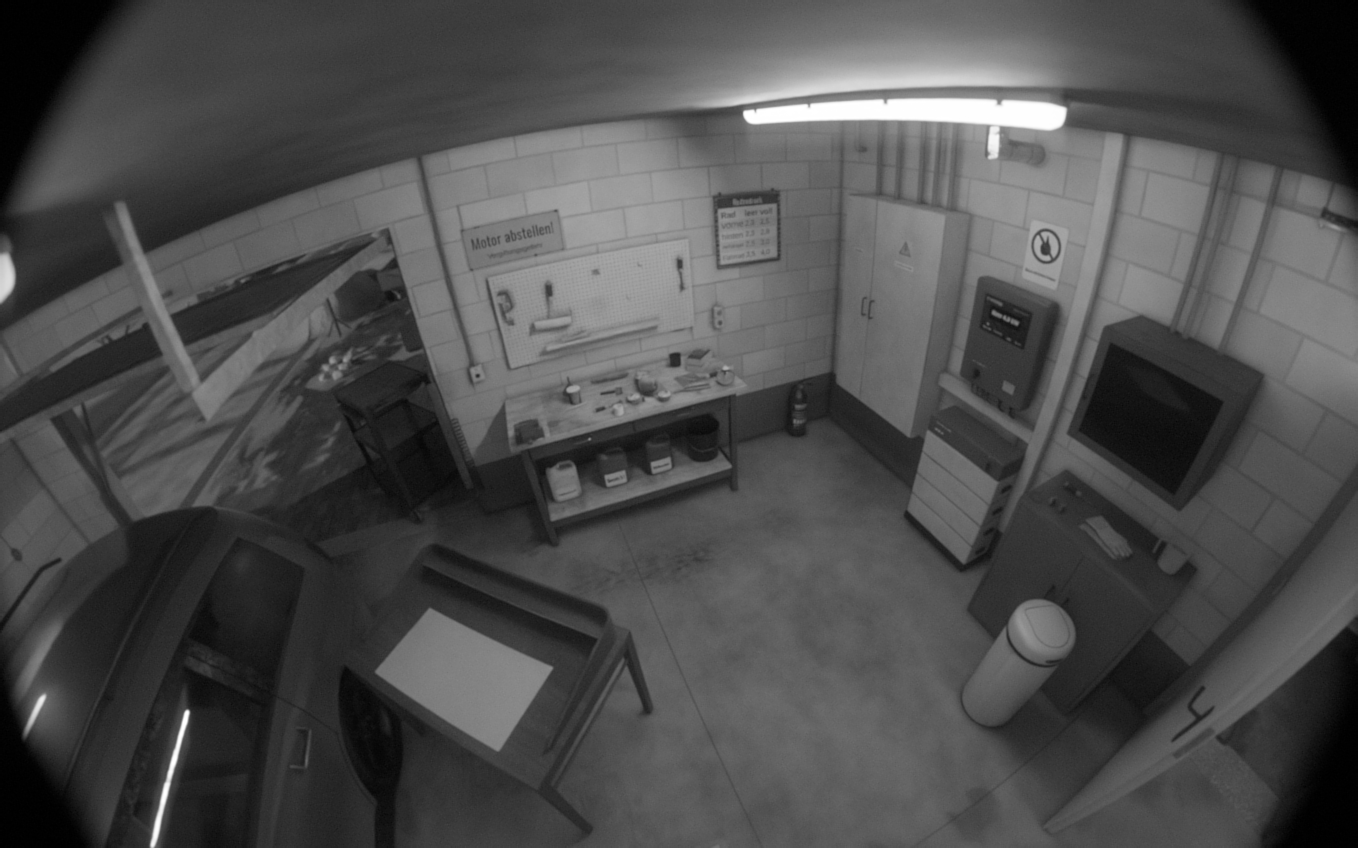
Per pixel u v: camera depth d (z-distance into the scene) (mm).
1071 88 671
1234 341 1169
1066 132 1559
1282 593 1002
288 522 3590
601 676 1653
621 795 1880
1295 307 914
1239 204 1001
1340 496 844
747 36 558
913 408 2902
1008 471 2305
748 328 3558
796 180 3056
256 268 2101
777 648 2482
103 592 1087
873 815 1689
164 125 288
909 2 358
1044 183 1770
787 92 1374
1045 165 1727
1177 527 1540
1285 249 894
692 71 869
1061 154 1628
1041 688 1998
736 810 1792
